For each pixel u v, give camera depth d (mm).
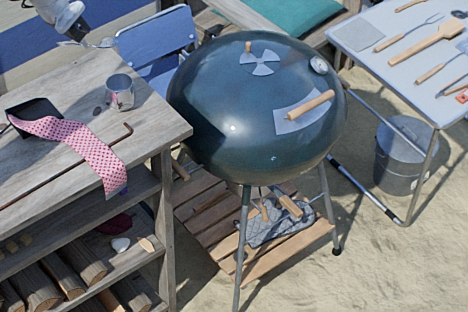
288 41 2567
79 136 2187
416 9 3047
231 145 2414
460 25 2922
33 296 2450
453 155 3501
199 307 3069
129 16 3294
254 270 2938
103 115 2236
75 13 1896
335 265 3174
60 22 1899
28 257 2239
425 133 3220
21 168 2129
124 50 3165
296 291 3106
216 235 3030
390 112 3653
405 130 3222
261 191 2839
